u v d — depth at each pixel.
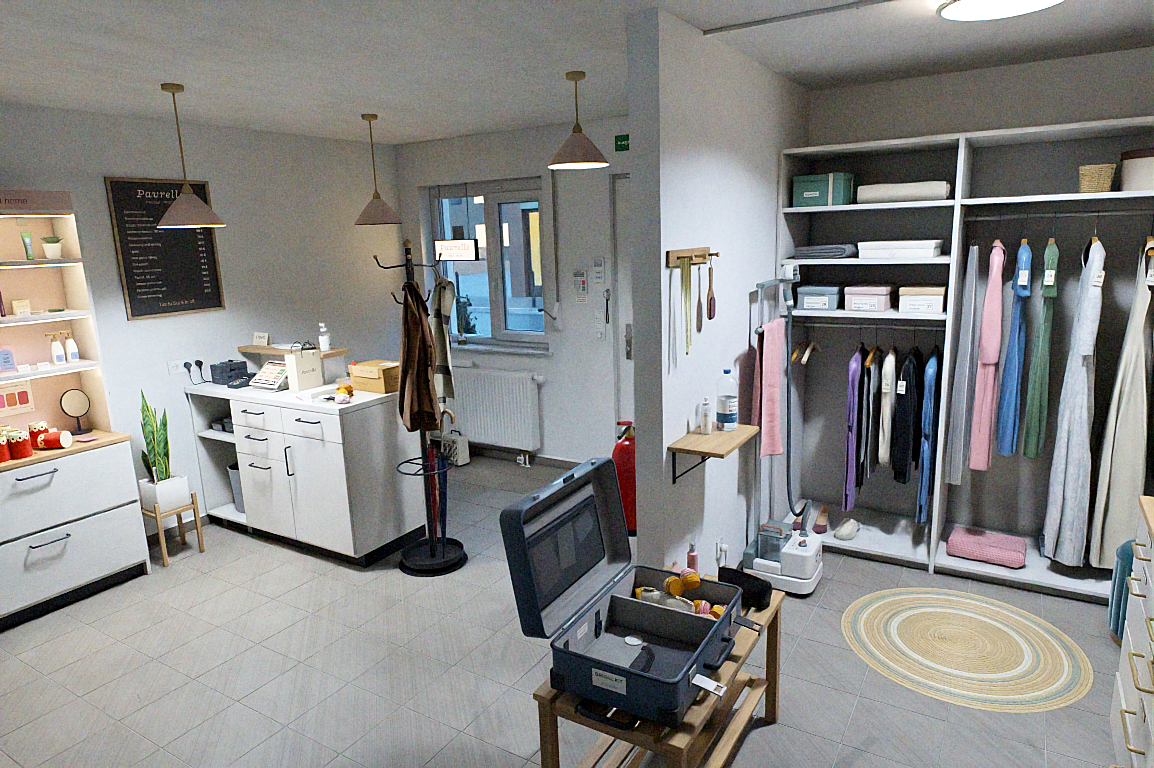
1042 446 3.408
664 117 2.529
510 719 2.685
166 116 4.132
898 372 3.941
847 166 4.035
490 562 3.979
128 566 3.887
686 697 1.883
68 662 3.163
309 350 4.277
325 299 5.320
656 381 2.703
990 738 2.497
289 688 2.921
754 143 3.352
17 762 2.555
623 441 2.962
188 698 2.880
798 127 3.942
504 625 3.333
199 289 4.494
